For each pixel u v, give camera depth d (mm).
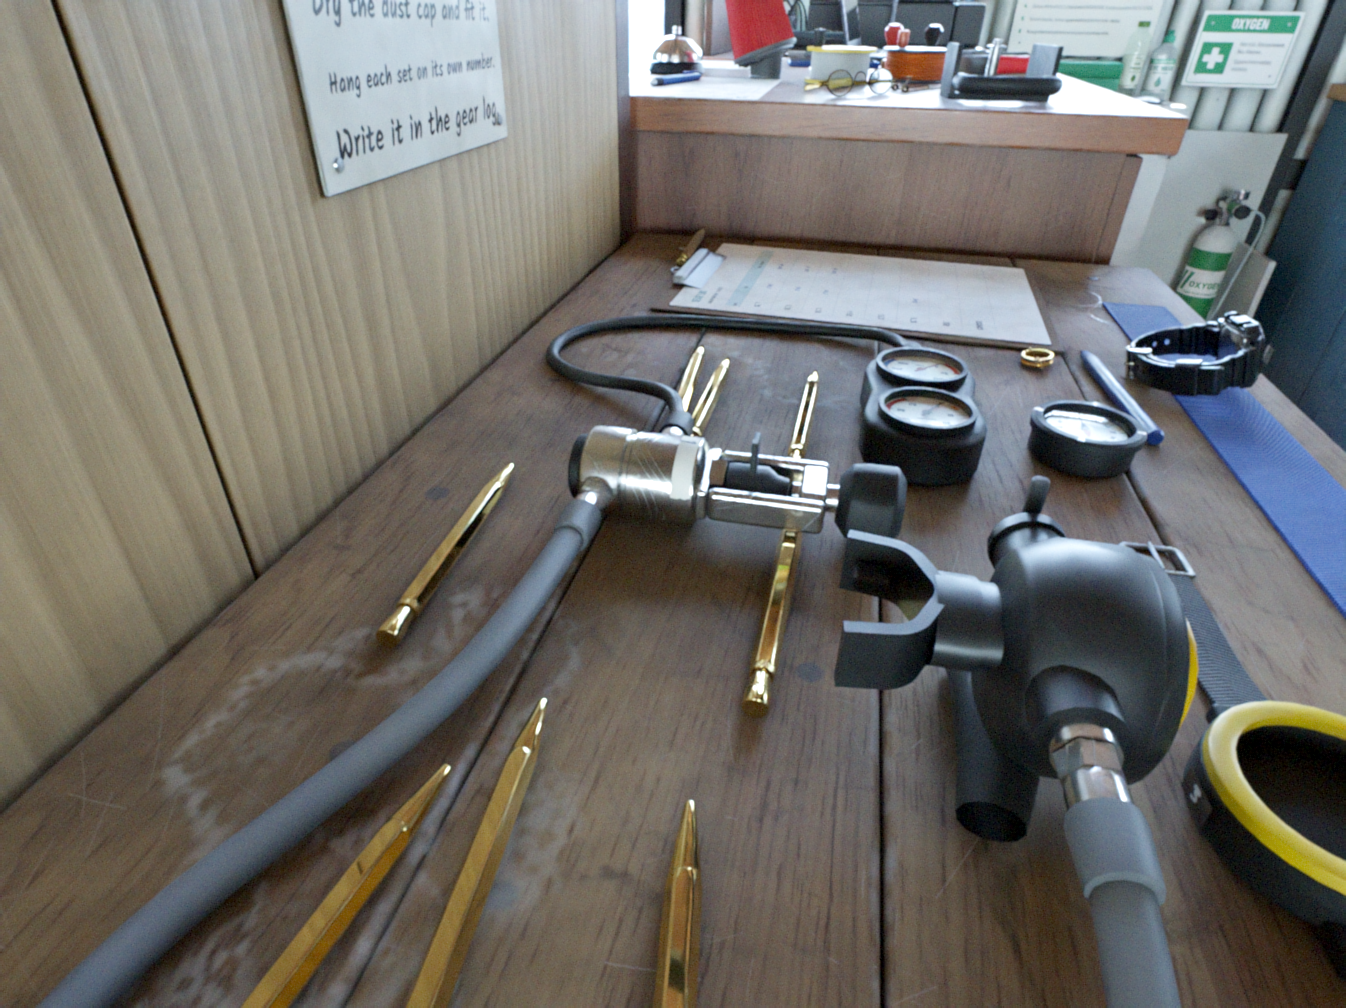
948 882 222
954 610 228
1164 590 211
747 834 234
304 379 360
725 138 855
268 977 188
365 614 316
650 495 355
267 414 339
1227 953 207
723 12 1655
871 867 226
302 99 335
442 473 412
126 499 275
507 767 241
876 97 870
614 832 234
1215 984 200
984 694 237
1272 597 334
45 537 248
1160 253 2584
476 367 535
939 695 283
